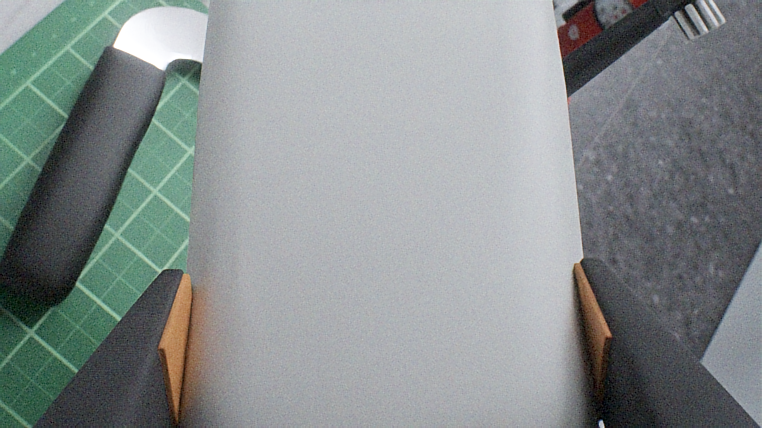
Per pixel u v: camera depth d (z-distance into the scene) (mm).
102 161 340
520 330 132
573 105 1757
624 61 1882
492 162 157
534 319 133
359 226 149
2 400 304
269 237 149
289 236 149
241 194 157
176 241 359
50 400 311
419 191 154
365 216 151
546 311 135
